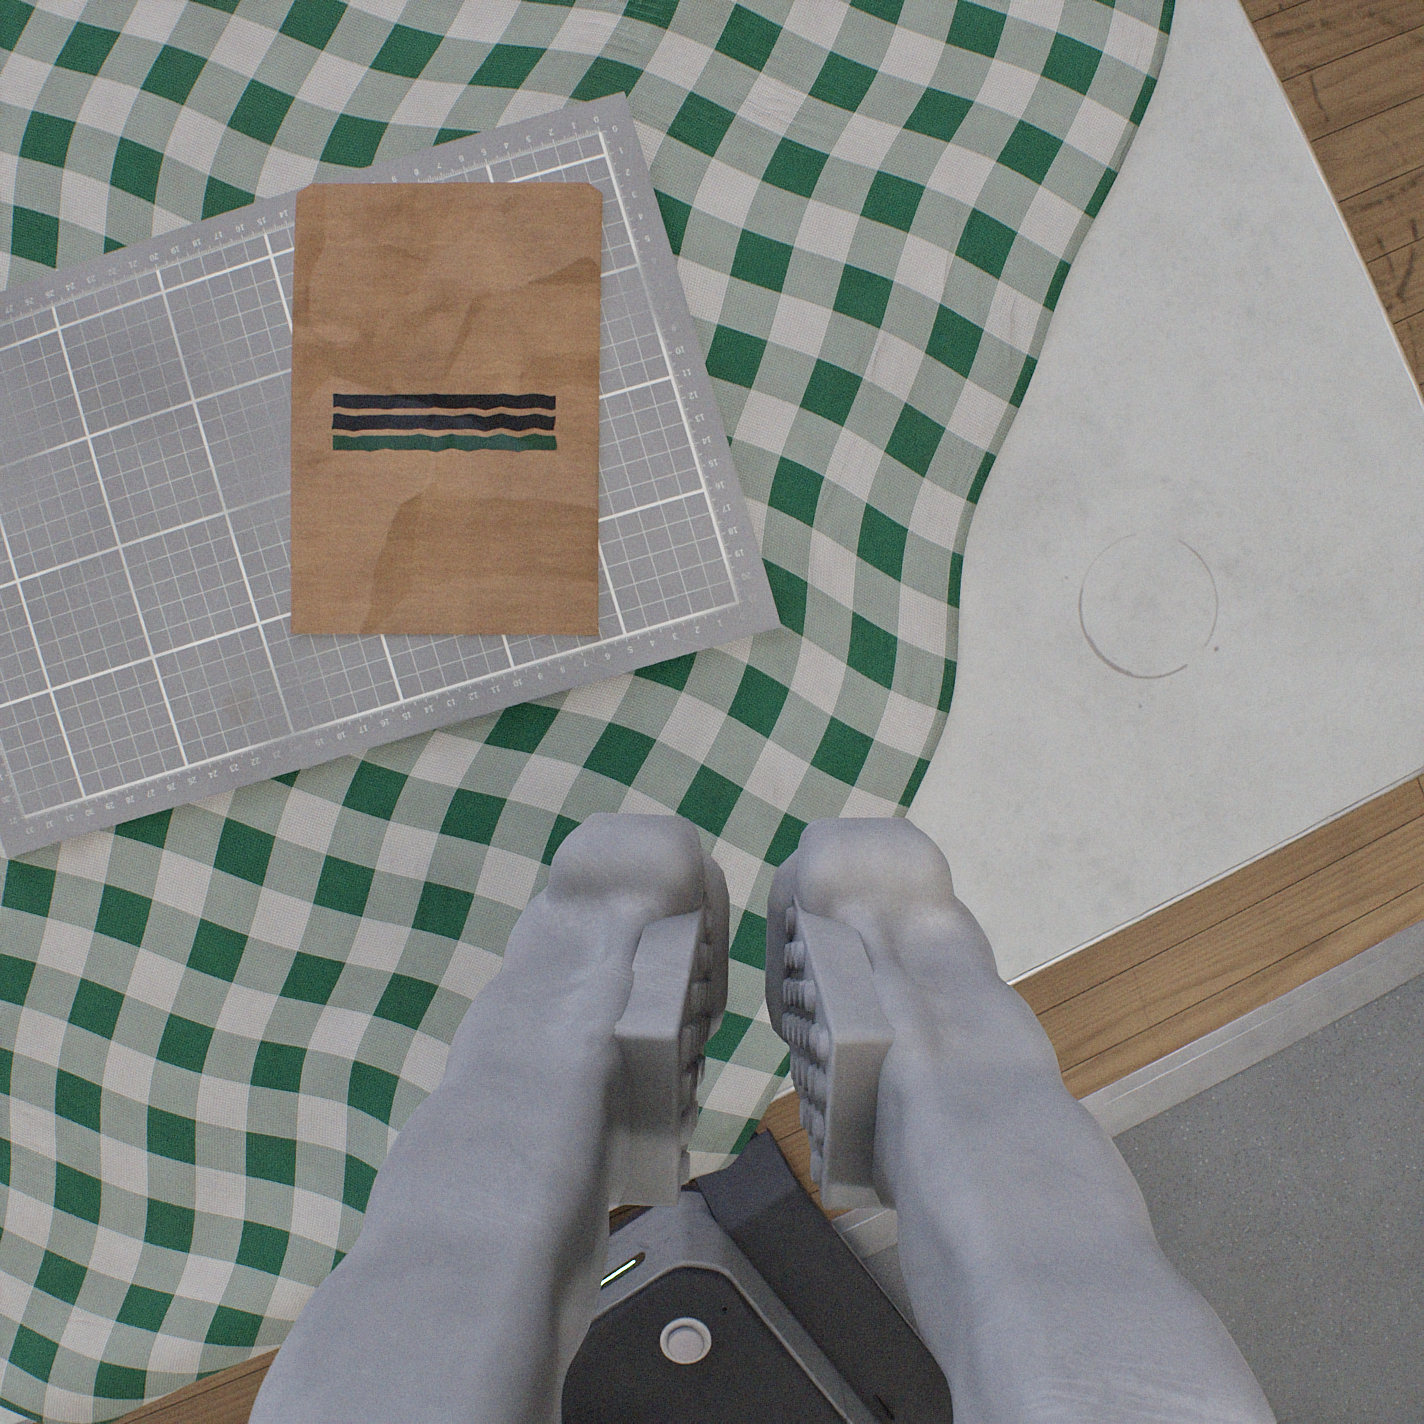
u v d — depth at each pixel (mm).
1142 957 1288
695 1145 518
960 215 495
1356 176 1230
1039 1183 79
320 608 493
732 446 499
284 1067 512
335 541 491
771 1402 1059
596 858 119
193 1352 516
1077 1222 75
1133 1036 1294
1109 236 498
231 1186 515
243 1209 516
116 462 487
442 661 498
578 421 491
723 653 505
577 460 492
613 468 495
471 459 491
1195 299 502
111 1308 516
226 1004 509
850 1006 101
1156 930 1286
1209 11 492
